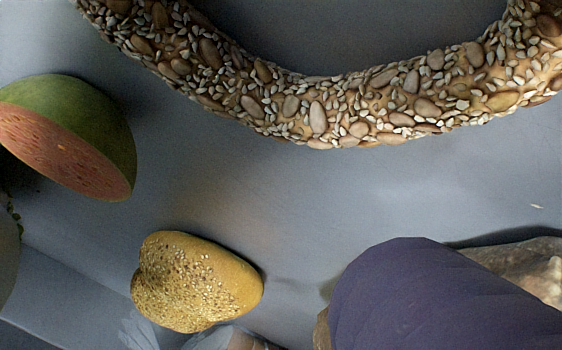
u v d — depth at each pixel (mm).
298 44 130
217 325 501
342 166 173
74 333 522
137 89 176
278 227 237
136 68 165
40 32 165
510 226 168
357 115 122
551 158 132
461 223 177
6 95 157
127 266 422
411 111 112
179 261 269
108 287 552
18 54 183
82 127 159
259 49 137
